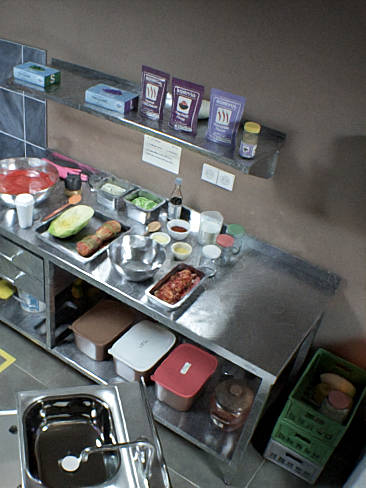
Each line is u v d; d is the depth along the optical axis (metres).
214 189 2.712
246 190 2.598
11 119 3.371
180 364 2.787
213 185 2.704
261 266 2.594
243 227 2.716
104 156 3.061
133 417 1.906
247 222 2.686
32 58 3.004
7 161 2.998
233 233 2.569
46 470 1.902
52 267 2.701
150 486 1.655
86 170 3.150
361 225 2.305
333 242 2.436
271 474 2.711
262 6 2.090
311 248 2.526
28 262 2.763
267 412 3.013
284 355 2.164
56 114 3.126
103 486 1.699
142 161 2.910
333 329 2.666
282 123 2.307
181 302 2.301
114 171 3.072
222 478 2.689
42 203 2.914
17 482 2.313
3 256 2.798
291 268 2.594
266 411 2.785
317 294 2.458
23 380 3.116
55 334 3.125
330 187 2.313
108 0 2.521
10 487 2.334
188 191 2.820
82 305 3.317
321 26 1.985
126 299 2.407
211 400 2.621
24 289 2.911
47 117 3.183
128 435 1.848
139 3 2.430
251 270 2.567
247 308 2.366
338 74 2.043
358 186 2.227
